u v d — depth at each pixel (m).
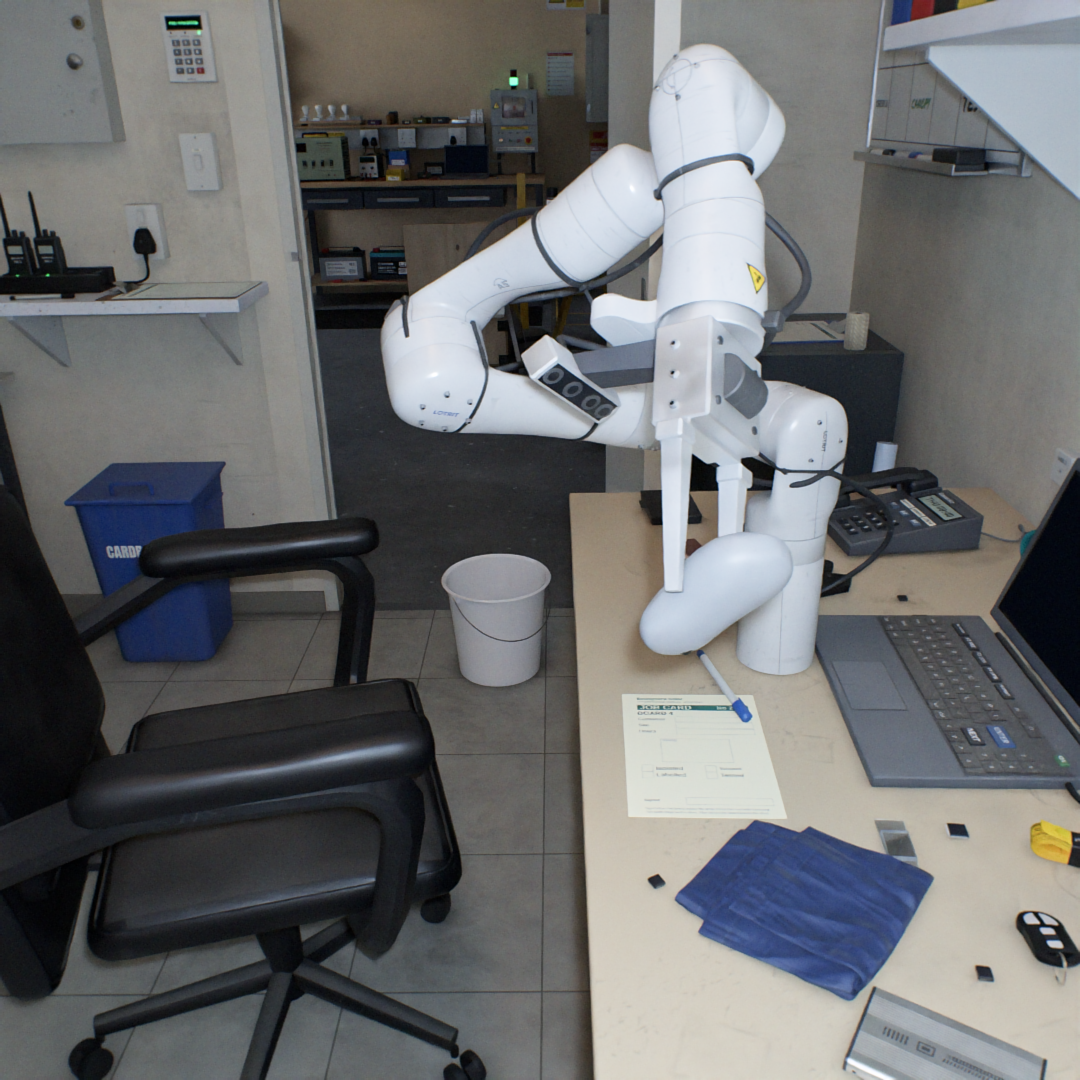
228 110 2.347
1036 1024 0.706
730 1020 0.713
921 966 0.755
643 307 0.671
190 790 0.990
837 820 0.910
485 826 2.012
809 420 1.015
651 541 1.503
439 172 7.501
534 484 3.847
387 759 1.034
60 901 1.210
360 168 7.172
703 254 0.639
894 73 2.137
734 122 0.657
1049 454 1.511
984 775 0.947
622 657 1.187
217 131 2.366
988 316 1.717
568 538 3.357
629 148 0.732
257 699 1.615
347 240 7.864
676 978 0.748
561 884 1.858
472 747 2.263
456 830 2.003
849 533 1.452
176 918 1.177
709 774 0.975
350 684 1.654
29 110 2.276
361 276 7.496
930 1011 0.702
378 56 7.326
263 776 1.006
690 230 0.652
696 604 0.588
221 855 1.242
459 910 1.802
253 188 2.418
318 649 2.689
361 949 1.722
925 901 0.816
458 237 5.832
